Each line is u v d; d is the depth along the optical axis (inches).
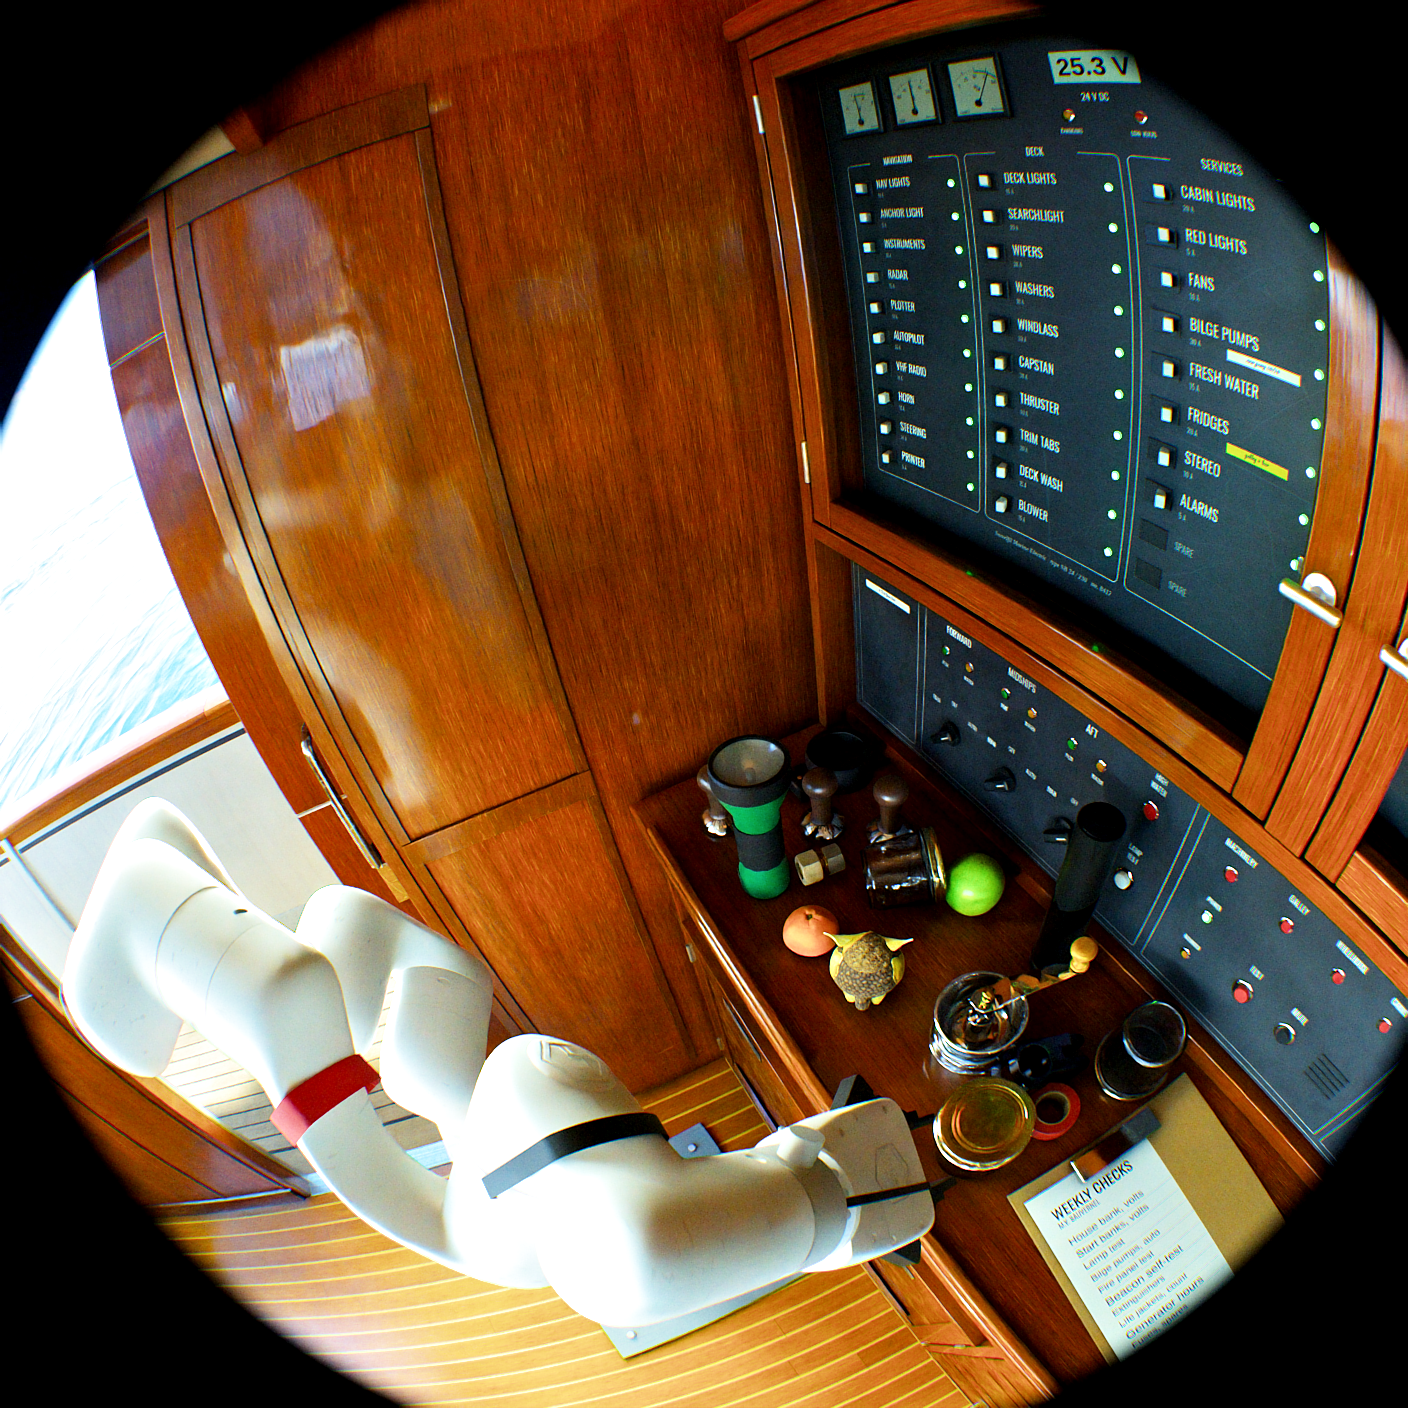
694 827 36.11
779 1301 39.83
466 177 19.98
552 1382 33.44
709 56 20.22
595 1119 9.40
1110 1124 19.74
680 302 26.85
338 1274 40.13
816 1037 25.83
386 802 32.36
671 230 24.83
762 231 26.36
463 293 22.78
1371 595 9.75
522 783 35.74
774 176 22.92
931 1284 22.86
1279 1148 15.36
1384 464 8.21
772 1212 9.18
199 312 17.46
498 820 35.90
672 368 28.37
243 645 27.76
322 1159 9.34
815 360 27.21
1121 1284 13.91
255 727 29.89
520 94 18.57
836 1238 10.04
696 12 18.46
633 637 34.47
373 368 22.72
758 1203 9.18
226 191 15.07
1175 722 17.30
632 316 26.35
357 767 30.72
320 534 25.02
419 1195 10.29
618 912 43.80
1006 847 30.52
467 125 18.56
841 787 36.15
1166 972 22.26
